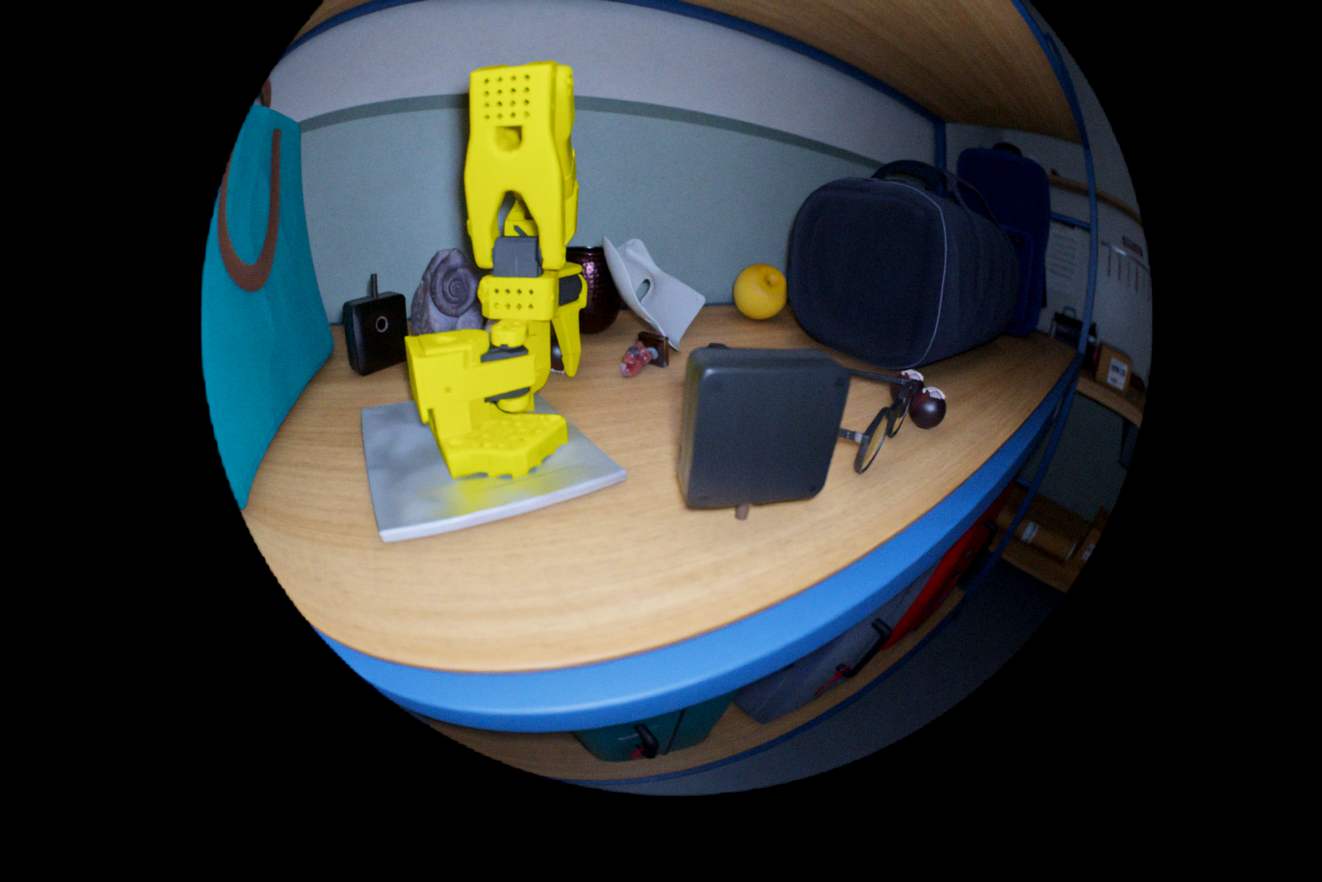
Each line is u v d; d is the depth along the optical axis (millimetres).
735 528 216
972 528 573
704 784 340
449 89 493
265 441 166
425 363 211
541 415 273
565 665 118
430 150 510
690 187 715
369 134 451
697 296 577
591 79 589
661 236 715
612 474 247
